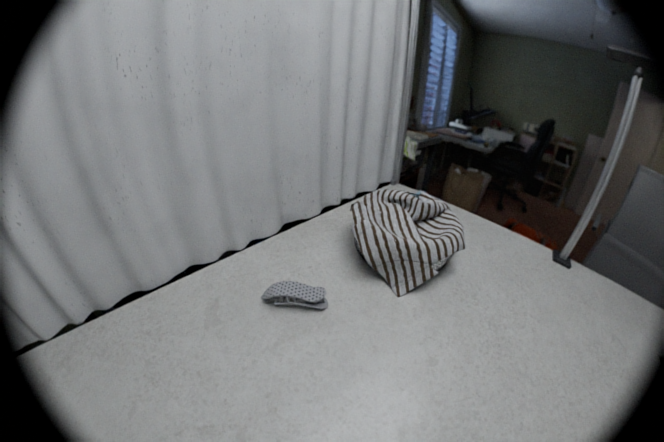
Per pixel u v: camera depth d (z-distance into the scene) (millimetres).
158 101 271
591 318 299
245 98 372
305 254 492
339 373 273
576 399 181
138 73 231
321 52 429
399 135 770
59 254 215
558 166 2390
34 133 143
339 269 456
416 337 322
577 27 1315
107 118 219
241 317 341
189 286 383
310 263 468
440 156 3264
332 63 481
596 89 1772
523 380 234
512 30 2163
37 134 147
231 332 314
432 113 2432
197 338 294
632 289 503
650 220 432
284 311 360
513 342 294
